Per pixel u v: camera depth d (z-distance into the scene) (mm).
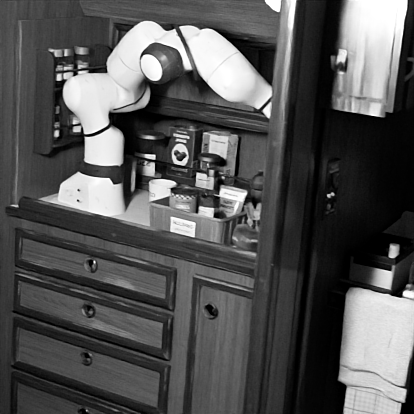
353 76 1955
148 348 2674
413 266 2268
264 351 2004
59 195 2896
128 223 2633
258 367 2012
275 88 1877
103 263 2705
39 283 2824
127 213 2862
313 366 2289
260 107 2511
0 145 2855
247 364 2025
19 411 2967
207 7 2755
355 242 2372
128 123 3273
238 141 3260
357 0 1922
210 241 2523
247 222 2679
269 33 2710
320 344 2301
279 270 1989
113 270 2692
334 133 2124
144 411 2721
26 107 2811
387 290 2257
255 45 2826
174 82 3018
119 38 3064
